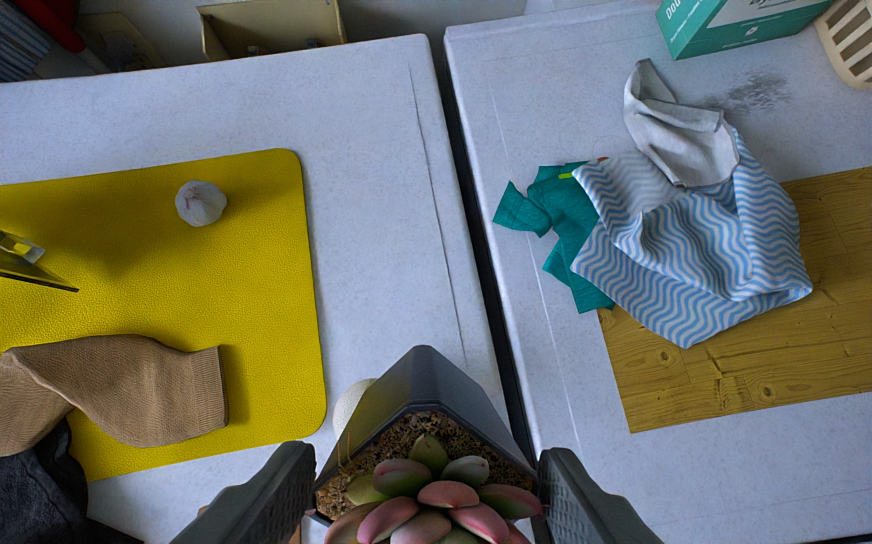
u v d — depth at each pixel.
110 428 0.385
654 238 0.443
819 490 0.395
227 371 0.407
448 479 0.140
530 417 0.412
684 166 0.476
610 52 0.520
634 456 0.400
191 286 0.428
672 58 0.517
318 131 0.481
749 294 0.414
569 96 0.503
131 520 0.377
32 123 0.479
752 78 0.511
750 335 0.430
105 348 0.389
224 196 0.433
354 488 0.139
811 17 0.502
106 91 0.492
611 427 0.406
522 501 0.132
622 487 0.393
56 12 0.522
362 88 0.496
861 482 0.397
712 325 0.418
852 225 0.461
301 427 0.394
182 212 0.413
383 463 0.126
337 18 0.579
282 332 0.417
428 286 0.435
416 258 0.442
